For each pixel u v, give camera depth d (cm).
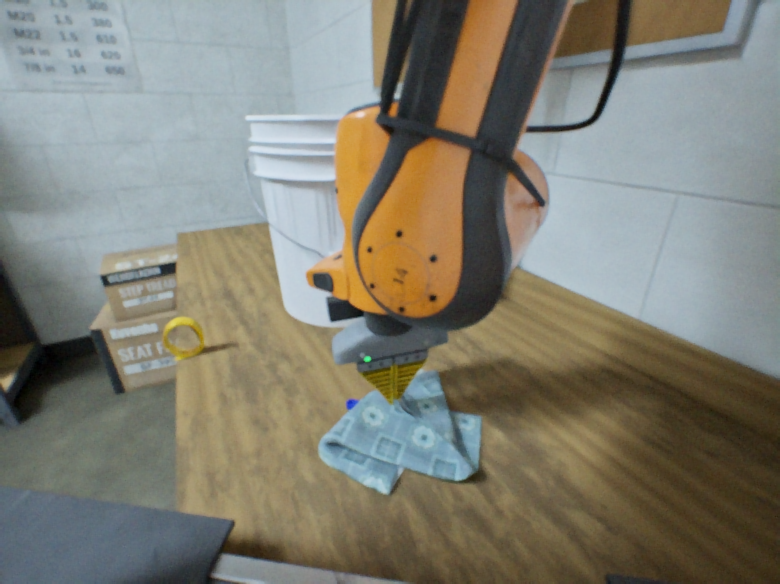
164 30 159.2
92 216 171.2
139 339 156.7
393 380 43.5
